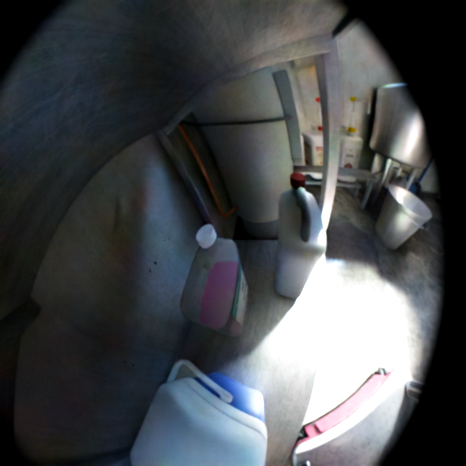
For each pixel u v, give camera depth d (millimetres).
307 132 325
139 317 287
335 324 171
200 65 52
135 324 273
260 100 164
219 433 51
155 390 293
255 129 248
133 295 275
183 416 78
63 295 98
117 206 226
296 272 185
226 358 297
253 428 52
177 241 412
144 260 307
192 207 470
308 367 124
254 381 205
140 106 81
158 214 339
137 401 211
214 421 71
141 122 124
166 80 60
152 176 304
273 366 200
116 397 150
